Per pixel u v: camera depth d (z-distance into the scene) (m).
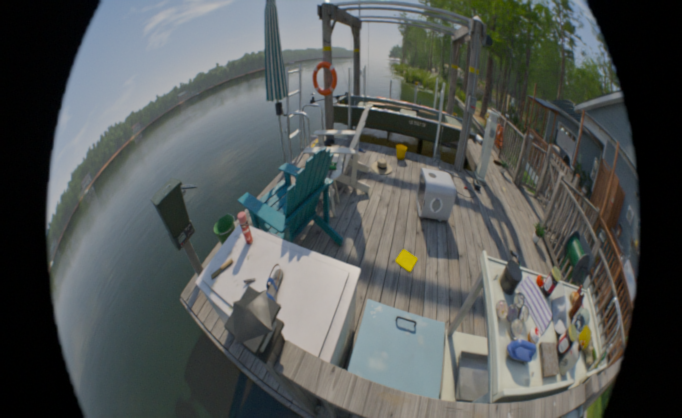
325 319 0.983
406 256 2.045
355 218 2.485
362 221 2.446
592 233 0.727
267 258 1.256
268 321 0.422
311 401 0.921
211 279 1.118
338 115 4.488
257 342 0.389
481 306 1.564
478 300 1.614
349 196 2.804
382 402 0.420
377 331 1.029
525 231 2.234
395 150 3.914
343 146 4.031
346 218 2.489
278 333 0.476
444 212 2.268
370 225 2.395
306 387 0.450
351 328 1.391
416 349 0.939
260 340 0.393
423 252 2.085
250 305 0.422
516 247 2.028
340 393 0.441
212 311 1.585
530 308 0.566
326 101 3.786
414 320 1.055
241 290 1.081
